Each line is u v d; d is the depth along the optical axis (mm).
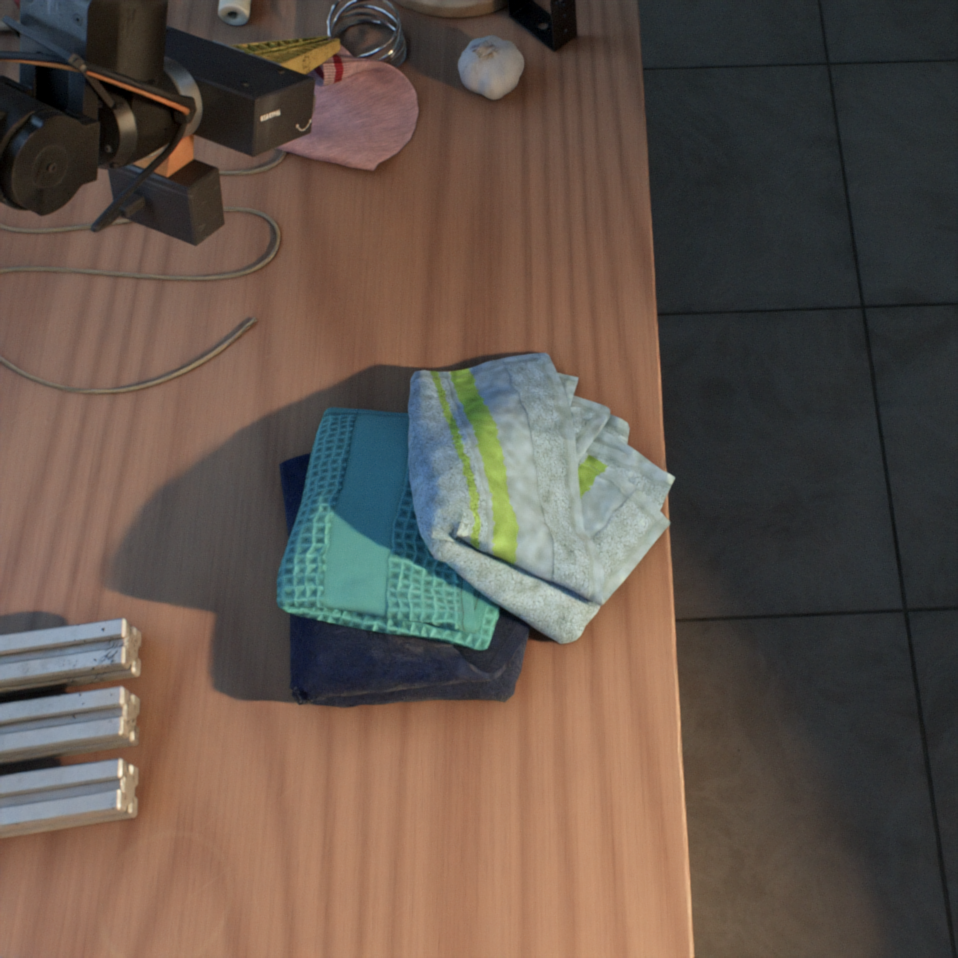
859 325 1807
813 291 1831
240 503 856
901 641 1603
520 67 993
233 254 943
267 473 866
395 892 748
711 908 1461
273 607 824
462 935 738
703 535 1663
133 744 776
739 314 1812
